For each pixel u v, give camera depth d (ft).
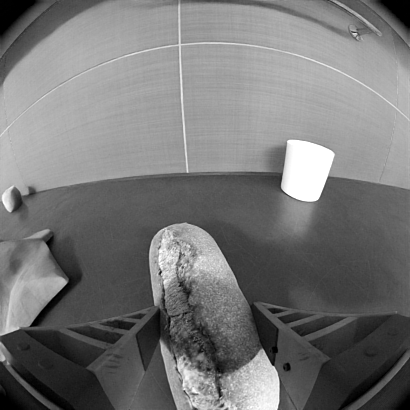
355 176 1.035
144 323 0.182
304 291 0.383
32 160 0.872
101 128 0.836
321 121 0.809
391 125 0.669
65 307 0.318
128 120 0.829
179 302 0.248
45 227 0.632
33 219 0.698
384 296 0.282
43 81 0.490
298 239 0.555
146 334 0.172
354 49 0.387
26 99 0.514
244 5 0.367
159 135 0.905
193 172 1.062
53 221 0.678
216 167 1.045
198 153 0.985
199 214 0.701
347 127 0.798
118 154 0.961
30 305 0.240
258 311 0.224
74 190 1.004
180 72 0.678
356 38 0.300
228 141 0.938
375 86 0.518
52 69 0.460
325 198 0.801
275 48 0.554
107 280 0.425
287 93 0.729
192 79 0.705
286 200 0.783
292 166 0.731
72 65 0.505
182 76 0.691
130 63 0.603
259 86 0.721
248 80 0.703
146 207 0.758
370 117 0.698
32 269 0.318
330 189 0.898
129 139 0.905
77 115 0.747
